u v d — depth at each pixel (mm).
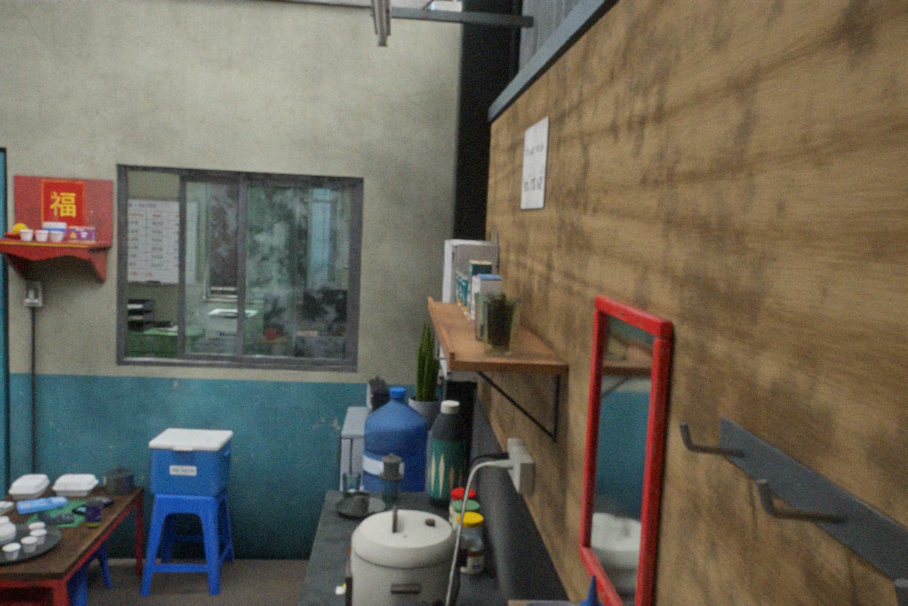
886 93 522
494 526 2291
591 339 1260
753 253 703
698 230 832
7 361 3845
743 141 733
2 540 2975
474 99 2908
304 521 4004
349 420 3637
